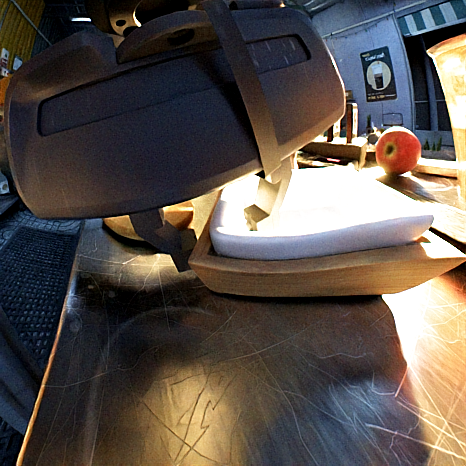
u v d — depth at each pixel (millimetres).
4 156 900
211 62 66
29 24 1718
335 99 63
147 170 55
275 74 64
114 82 63
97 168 54
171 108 59
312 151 214
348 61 1648
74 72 56
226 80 65
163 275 60
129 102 61
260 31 67
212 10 51
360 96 1450
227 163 56
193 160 56
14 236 541
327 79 65
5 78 1360
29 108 55
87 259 61
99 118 60
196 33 57
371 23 1106
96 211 51
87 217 50
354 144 139
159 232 60
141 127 57
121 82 63
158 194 53
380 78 1086
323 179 85
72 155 54
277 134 59
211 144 57
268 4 87
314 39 69
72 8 2448
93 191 52
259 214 66
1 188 733
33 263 426
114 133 57
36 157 52
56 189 51
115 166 54
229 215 66
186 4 87
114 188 53
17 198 855
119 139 56
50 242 680
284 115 60
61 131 56
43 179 51
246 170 56
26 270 354
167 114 59
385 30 903
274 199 62
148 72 64
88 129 56
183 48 64
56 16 2186
